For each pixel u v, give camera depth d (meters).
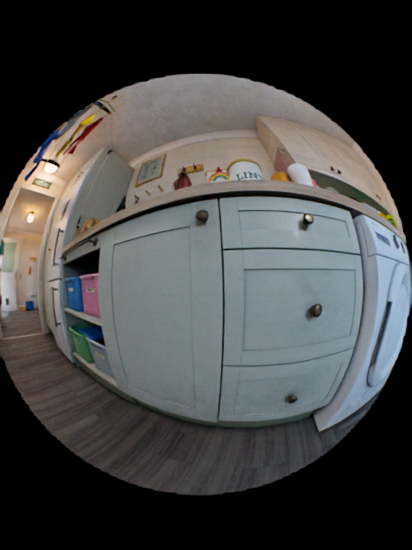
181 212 0.347
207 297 0.326
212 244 0.323
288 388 0.259
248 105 0.330
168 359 0.361
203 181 0.951
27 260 1.511
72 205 0.631
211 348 0.322
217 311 0.319
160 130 0.752
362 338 0.166
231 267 0.311
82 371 0.620
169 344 0.359
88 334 0.559
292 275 0.273
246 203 0.298
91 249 0.475
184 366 0.347
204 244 0.328
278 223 0.280
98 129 0.379
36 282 1.941
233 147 0.863
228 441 0.276
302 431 0.187
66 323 0.615
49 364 0.460
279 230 0.277
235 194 0.301
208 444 0.269
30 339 0.561
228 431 0.340
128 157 1.082
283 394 0.261
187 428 0.371
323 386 0.216
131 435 0.260
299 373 0.251
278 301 0.283
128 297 0.401
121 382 0.430
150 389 0.387
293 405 0.244
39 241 1.900
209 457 0.190
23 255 1.308
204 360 0.327
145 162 1.137
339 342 0.215
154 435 0.299
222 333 0.317
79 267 0.760
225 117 0.582
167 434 0.319
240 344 0.303
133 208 0.375
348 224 0.201
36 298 1.923
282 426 0.279
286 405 0.252
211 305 0.323
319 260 0.246
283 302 0.279
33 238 1.613
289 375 0.260
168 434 0.320
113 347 0.428
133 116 0.418
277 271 0.284
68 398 0.291
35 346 0.528
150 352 0.379
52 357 0.571
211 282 0.323
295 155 0.424
